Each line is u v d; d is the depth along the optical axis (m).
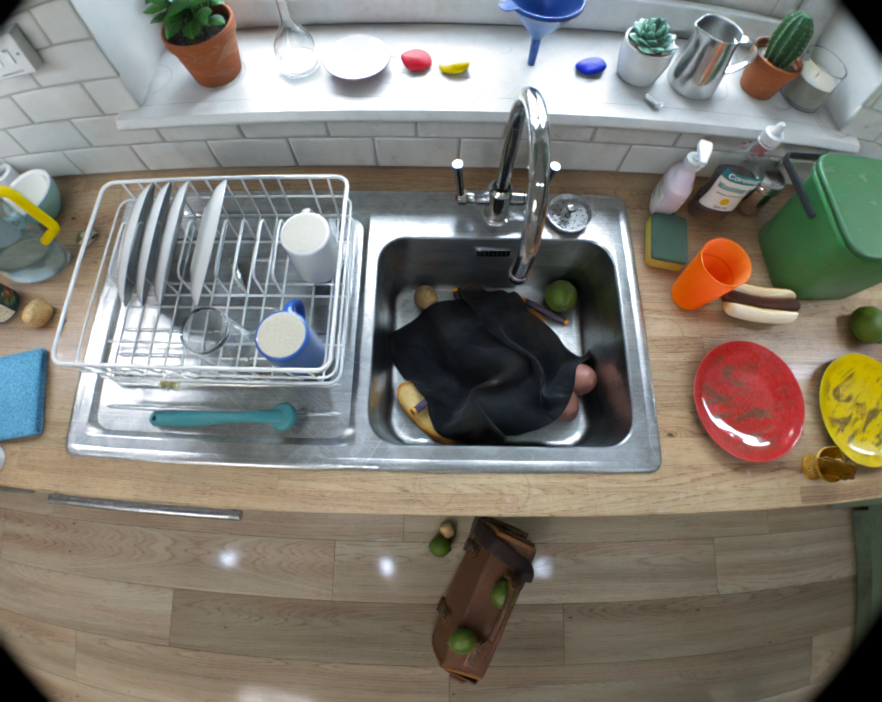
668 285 0.779
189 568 1.442
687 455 0.685
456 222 0.816
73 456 0.681
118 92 0.669
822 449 0.642
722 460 0.681
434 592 1.427
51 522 1.478
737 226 0.820
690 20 0.722
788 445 0.669
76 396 0.709
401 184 0.846
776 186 0.747
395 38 0.750
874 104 0.623
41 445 0.686
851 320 0.737
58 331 0.621
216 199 0.619
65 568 1.427
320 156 0.831
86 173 0.856
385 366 0.853
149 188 0.677
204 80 0.697
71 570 1.426
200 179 0.707
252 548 1.468
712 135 0.706
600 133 0.760
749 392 0.710
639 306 0.761
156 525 1.485
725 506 0.659
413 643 1.376
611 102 0.703
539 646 1.371
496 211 0.777
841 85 0.675
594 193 0.840
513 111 0.578
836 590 1.394
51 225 0.677
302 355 0.631
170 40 0.649
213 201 0.621
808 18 0.570
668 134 0.752
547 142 0.462
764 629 1.366
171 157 0.825
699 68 0.659
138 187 0.849
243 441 0.691
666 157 0.808
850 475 0.601
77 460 0.679
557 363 0.892
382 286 0.827
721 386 0.714
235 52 0.686
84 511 1.494
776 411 0.699
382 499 0.666
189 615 1.393
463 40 0.748
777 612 1.382
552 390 0.831
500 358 0.847
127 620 1.381
